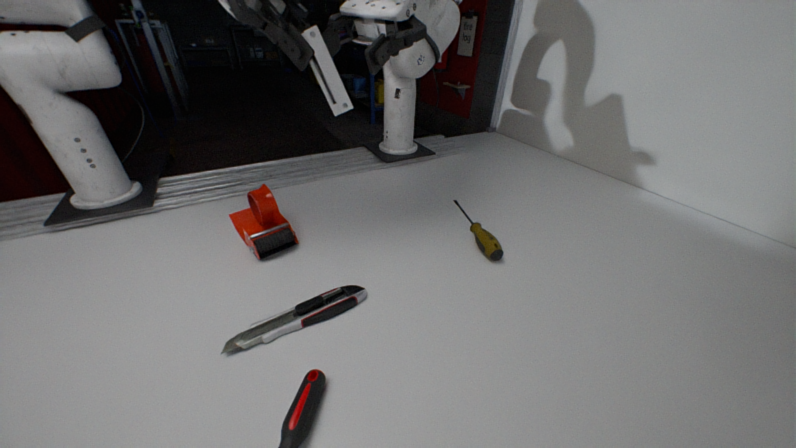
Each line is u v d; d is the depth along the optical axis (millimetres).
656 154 799
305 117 4113
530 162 990
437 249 599
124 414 339
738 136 662
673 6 700
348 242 611
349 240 616
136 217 667
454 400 360
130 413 340
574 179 888
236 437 323
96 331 426
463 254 588
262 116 4103
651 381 385
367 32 430
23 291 484
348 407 351
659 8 722
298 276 527
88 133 597
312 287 506
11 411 339
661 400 366
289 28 360
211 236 616
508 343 426
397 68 790
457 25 752
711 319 470
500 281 528
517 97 1128
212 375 378
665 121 766
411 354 408
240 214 649
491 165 961
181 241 600
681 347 427
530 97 1081
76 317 445
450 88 3137
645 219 712
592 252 603
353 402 355
